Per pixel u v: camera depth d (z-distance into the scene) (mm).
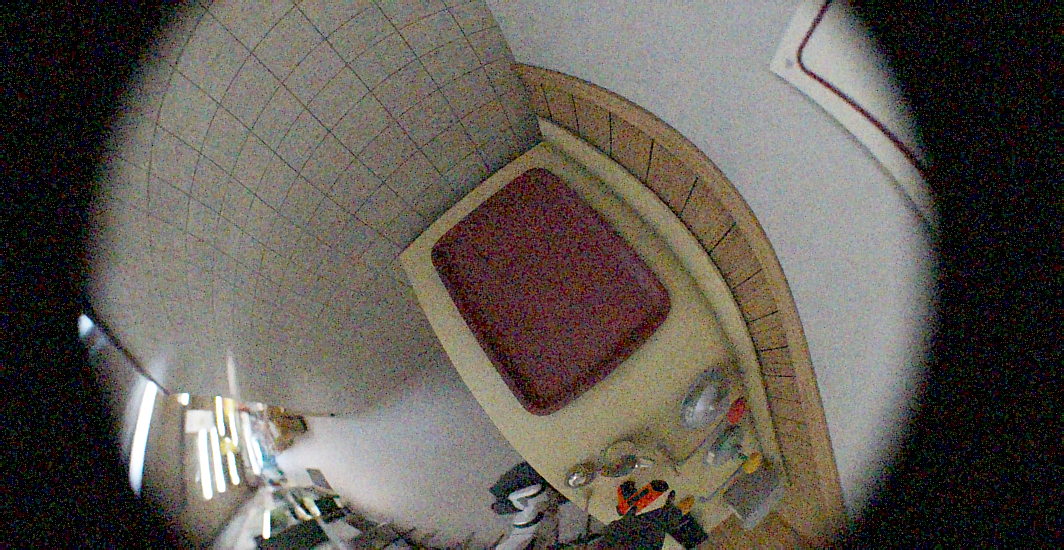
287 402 634
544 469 339
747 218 148
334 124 253
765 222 118
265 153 136
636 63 158
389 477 1170
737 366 257
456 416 1282
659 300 364
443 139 467
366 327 790
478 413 1257
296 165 240
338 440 1436
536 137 618
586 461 322
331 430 1505
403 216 567
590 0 77
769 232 114
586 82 278
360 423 1438
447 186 586
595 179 508
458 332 488
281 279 362
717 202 214
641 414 328
